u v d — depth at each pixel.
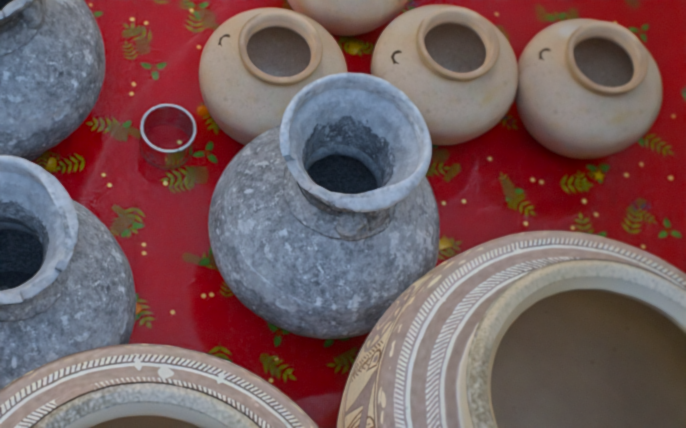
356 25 1.055
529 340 0.942
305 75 0.970
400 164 0.861
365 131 0.884
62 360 0.752
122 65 1.080
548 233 0.814
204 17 1.109
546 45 1.028
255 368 0.976
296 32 1.001
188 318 0.988
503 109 1.014
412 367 0.758
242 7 1.117
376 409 0.757
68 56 0.938
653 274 0.760
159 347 0.760
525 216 1.054
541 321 0.930
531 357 0.948
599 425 0.943
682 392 0.892
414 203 0.907
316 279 0.881
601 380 0.937
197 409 0.696
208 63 0.999
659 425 0.913
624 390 0.928
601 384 0.938
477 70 0.989
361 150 0.898
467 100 0.997
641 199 1.071
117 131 1.053
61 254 0.787
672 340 0.880
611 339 0.917
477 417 0.707
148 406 0.699
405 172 0.850
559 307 0.917
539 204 1.060
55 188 0.803
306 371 0.979
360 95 0.869
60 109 0.941
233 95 0.983
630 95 1.006
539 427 0.957
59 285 0.836
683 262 1.049
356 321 0.902
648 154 1.091
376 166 0.894
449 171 1.066
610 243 0.814
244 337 0.986
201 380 0.743
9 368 0.834
